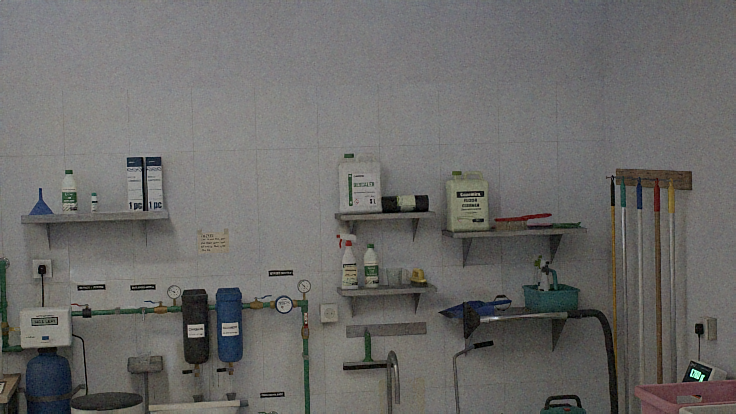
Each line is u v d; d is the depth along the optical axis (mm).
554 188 6493
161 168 6093
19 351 6083
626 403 6169
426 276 6410
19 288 6107
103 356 6182
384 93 6338
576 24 6482
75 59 6109
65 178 6044
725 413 4505
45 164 6101
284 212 6287
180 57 6185
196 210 6220
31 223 6103
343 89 6305
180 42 6182
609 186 6488
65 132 6109
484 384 6480
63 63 6102
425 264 6407
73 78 6112
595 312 6179
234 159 6238
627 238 6264
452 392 6456
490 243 6454
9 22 6055
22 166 6085
